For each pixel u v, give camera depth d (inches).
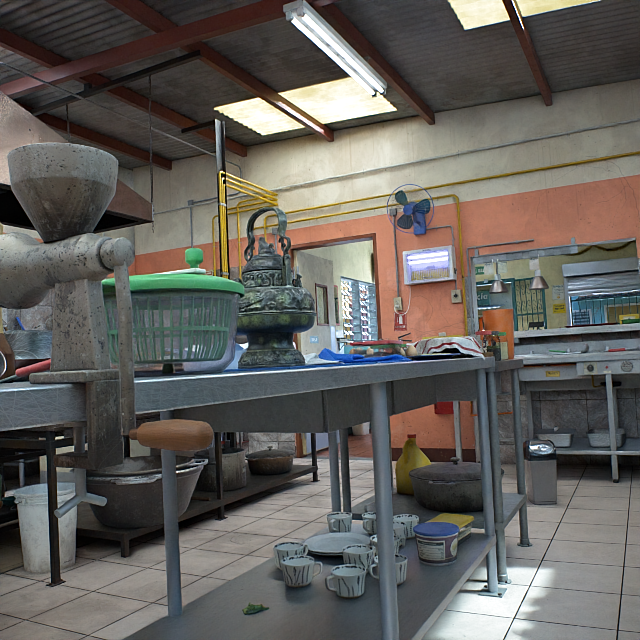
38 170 25.64
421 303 219.05
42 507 112.14
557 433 175.63
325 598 71.75
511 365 108.01
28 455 140.37
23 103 207.65
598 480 168.65
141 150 257.40
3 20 153.50
